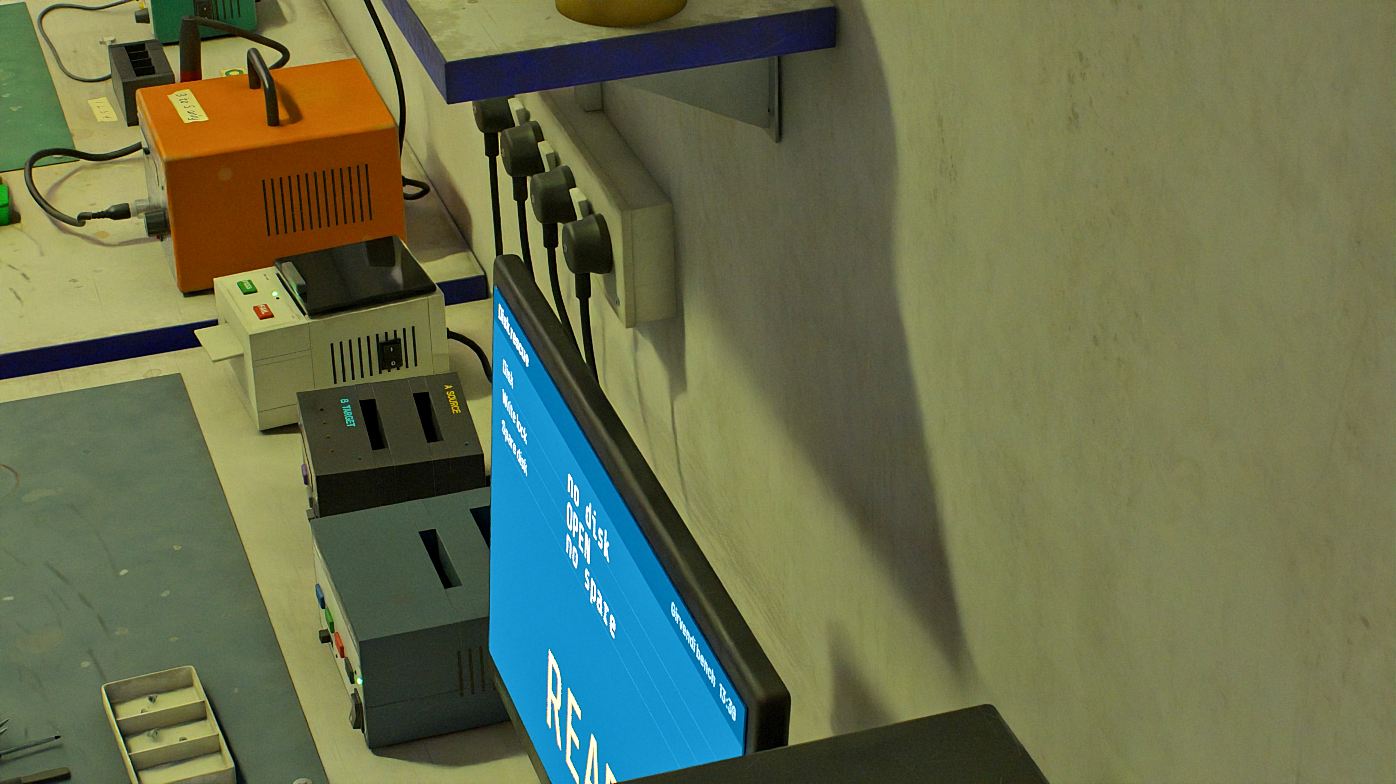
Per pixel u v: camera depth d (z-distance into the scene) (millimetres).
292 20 2904
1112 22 1158
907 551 1509
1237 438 1114
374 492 2005
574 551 1499
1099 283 1214
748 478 1770
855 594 1605
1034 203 1267
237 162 2345
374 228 2410
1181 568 1184
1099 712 1295
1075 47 1197
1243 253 1083
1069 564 1299
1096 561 1269
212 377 2269
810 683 1718
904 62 1390
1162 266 1152
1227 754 1172
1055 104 1226
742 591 1826
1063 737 1342
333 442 2028
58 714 1880
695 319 1823
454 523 1912
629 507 1396
